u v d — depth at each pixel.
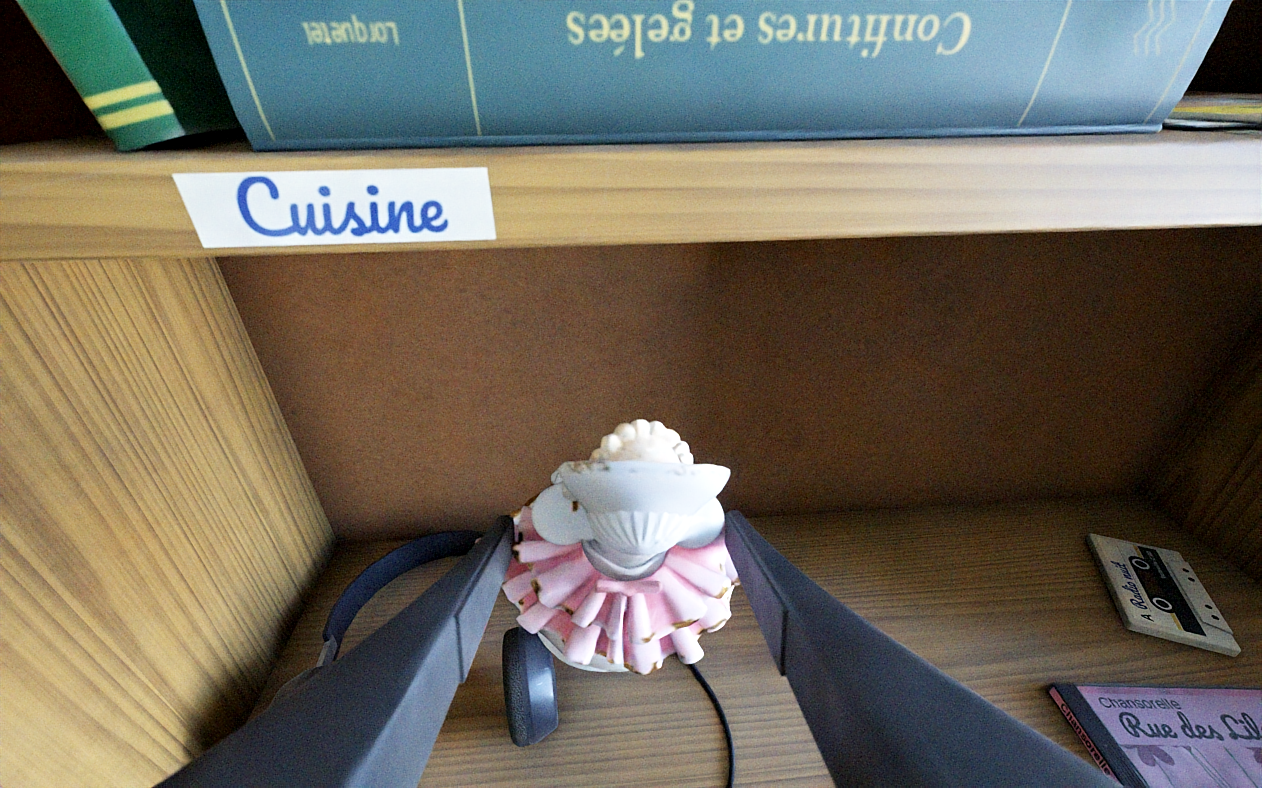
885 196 0.113
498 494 0.459
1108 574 0.429
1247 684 0.359
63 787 0.225
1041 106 0.119
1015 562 0.451
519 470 0.447
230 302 0.347
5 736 0.204
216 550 0.323
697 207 0.111
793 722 0.340
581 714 0.346
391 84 0.103
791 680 0.109
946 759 0.071
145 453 0.275
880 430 0.455
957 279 0.384
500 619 0.408
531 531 0.169
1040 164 0.112
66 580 0.231
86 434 0.243
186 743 0.292
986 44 0.110
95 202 0.101
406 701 0.086
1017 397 0.448
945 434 0.464
